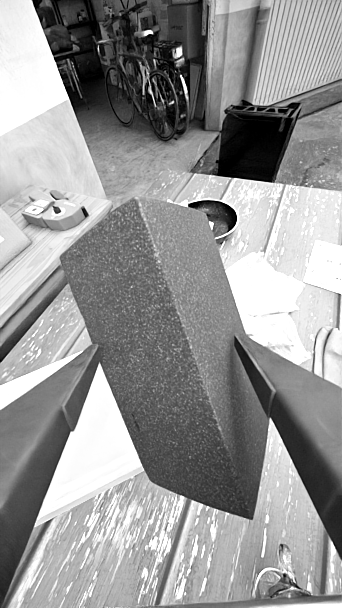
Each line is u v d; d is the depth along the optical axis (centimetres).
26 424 6.0
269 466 33.8
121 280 8.7
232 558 29.0
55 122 89.9
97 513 33.0
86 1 456.7
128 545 30.7
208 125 280.9
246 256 57.9
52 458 6.0
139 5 245.9
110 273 8.9
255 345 9.1
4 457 5.1
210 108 265.4
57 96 87.2
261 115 158.4
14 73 72.4
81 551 30.9
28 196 80.4
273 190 73.7
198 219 11.4
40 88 80.8
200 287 9.5
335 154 219.4
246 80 252.0
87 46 486.1
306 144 237.1
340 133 242.7
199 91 291.3
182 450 9.5
